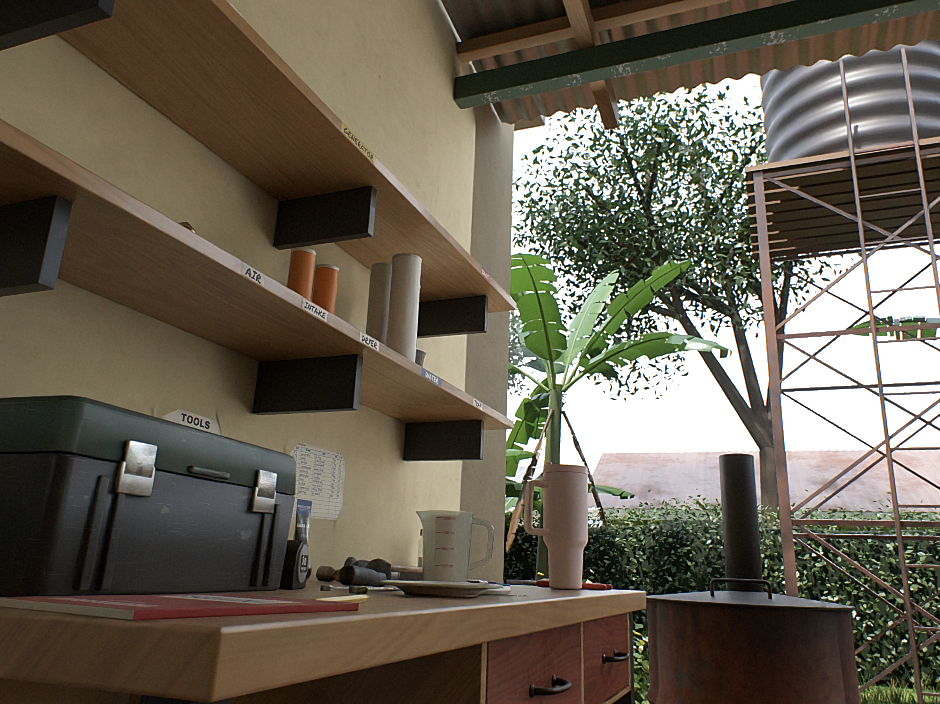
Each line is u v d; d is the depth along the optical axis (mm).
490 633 811
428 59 2291
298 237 1460
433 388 1570
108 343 1095
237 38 1041
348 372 1328
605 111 2579
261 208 1458
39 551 641
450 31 2483
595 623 1389
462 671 864
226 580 870
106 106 1124
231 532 879
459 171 2466
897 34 2379
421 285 1929
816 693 1737
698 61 2547
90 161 1089
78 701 1008
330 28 1755
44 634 469
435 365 2173
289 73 1126
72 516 664
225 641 427
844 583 7983
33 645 469
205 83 1142
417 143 2169
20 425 682
